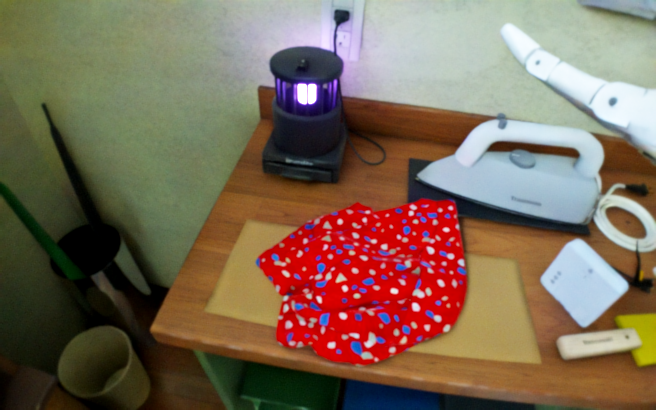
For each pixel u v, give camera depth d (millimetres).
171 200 1022
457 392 437
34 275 990
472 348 454
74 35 707
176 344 460
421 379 426
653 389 418
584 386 422
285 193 624
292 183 642
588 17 557
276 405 799
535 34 592
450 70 659
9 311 907
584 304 466
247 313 470
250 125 807
